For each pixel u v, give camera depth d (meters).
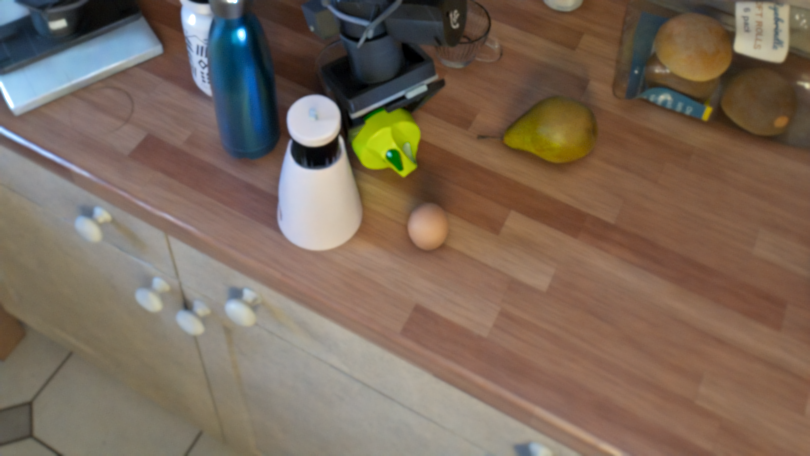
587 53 1.174
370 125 0.993
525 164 1.048
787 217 1.008
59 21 1.107
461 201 1.010
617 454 0.826
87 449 1.670
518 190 1.022
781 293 0.942
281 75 1.133
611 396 0.861
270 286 0.962
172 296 1.194
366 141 0.989
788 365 0.888
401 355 0.912
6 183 1.230
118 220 1.114
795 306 0.932
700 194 1.026
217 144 1.055
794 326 0.917
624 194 1.023
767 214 1.010
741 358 0.891
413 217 0.937
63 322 1.567
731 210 1.012
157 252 1.119
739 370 0.883
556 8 1.222
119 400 1.734
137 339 1.416
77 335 1.577
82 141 1.052
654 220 1.000
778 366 0.887
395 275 0.944
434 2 0.827
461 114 1.097
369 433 1.177
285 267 0.947
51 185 1.151
